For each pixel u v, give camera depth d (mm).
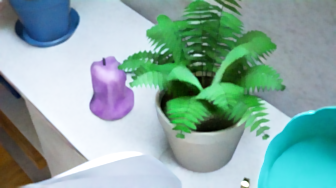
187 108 742
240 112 748
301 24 878
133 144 975
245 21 990
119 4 1293
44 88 1091
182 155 887
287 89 999
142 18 1249
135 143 976
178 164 938
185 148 855
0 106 1500
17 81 1110
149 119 1018
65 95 1074
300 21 877
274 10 912
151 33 815
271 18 929
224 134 811
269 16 930
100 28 1228
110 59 981
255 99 768
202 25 818
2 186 1786
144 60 828
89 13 1271
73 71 1125
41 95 1077
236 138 850
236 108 754
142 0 1254
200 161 880
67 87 1091
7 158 1871
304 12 859
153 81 767
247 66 785
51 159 1210
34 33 1167
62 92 1081
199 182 909
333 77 885
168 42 743
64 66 1138
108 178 352
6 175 1818
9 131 1785
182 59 781
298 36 899
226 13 759
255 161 936
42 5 1092
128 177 354
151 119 1018
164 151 960
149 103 1048
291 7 876
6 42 1205
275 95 1038
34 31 1160
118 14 1264
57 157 1149
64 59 1154
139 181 356
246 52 711
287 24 905
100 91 977
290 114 1032
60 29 1176
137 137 987
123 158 373
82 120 1023
